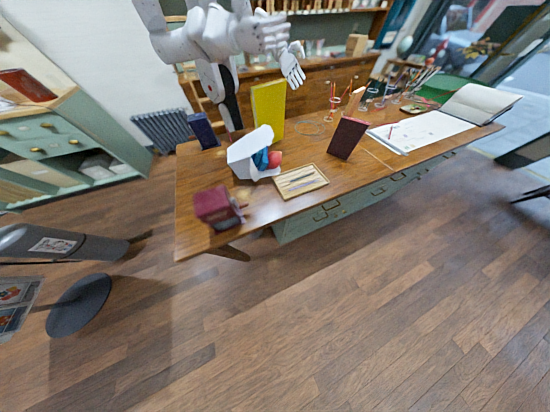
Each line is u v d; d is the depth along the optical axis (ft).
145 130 5.439
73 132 3.683
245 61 5.118
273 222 1.330
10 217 4.736
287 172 1.657
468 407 2.308
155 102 5.183
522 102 9.167
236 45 1.257
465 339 2.773
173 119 5.406
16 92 3.205
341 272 3.524
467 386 2.433
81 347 2.831
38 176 4.353
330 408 2.332
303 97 6.131
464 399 2.354
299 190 1.509
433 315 2.998
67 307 3.062
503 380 2.463
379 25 5.601
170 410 2.357
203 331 2.932
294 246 3.937
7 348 2.847
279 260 3.727
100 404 2.410
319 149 1.965
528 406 2.299
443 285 3.312
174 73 4.765
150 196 5.142
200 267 3.670
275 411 2.327
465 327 2.876
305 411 2.320
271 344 2.794
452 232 4.073
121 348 2.810
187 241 1.216
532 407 2.293
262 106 1.529
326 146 2.003
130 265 3.738
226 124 3.076
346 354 2.690
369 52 6.014
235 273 3.567
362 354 2.685
